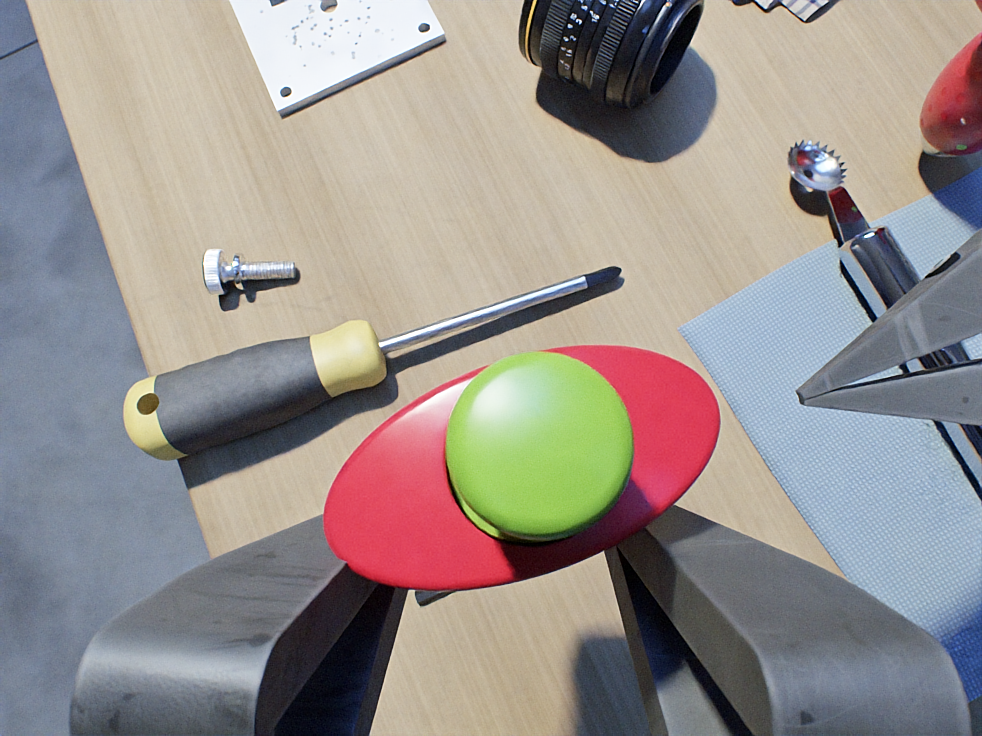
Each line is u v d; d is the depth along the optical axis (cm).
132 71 32.6
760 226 28.1
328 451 27.8
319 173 30.5
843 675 6.6
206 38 32.6
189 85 32.1
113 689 6.8
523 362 7.5
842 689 6.6
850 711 6.5
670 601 9.5
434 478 9.2
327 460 27.7
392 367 28.3
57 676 106.0
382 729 25.3
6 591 109.6
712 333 27.3
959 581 24.5
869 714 6.5
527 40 27.0
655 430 9.5
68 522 111.1
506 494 7.1
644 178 29.0
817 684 6.6
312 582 8.5
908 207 27.6
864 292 26.1
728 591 8.2
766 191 28.4
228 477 27.9
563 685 25.1
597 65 25.8
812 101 29.1
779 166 28.6
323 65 31.1
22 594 109.3
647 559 10.6
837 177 27.3
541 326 28.1
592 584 25.8
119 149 31.8
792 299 27.3
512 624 25.7
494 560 9.0
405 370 28.2
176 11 33.1
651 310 27.8
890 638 7.0
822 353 26.7
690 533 10.4
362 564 9.2
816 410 26.3
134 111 32.1
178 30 32.9
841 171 27.3
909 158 28.2
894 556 24.9
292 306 29.3
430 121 30.6
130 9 33.4
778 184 28.4
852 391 10.3
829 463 25.8
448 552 9.0
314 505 27.4
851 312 27.0
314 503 27.4
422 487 9.2
